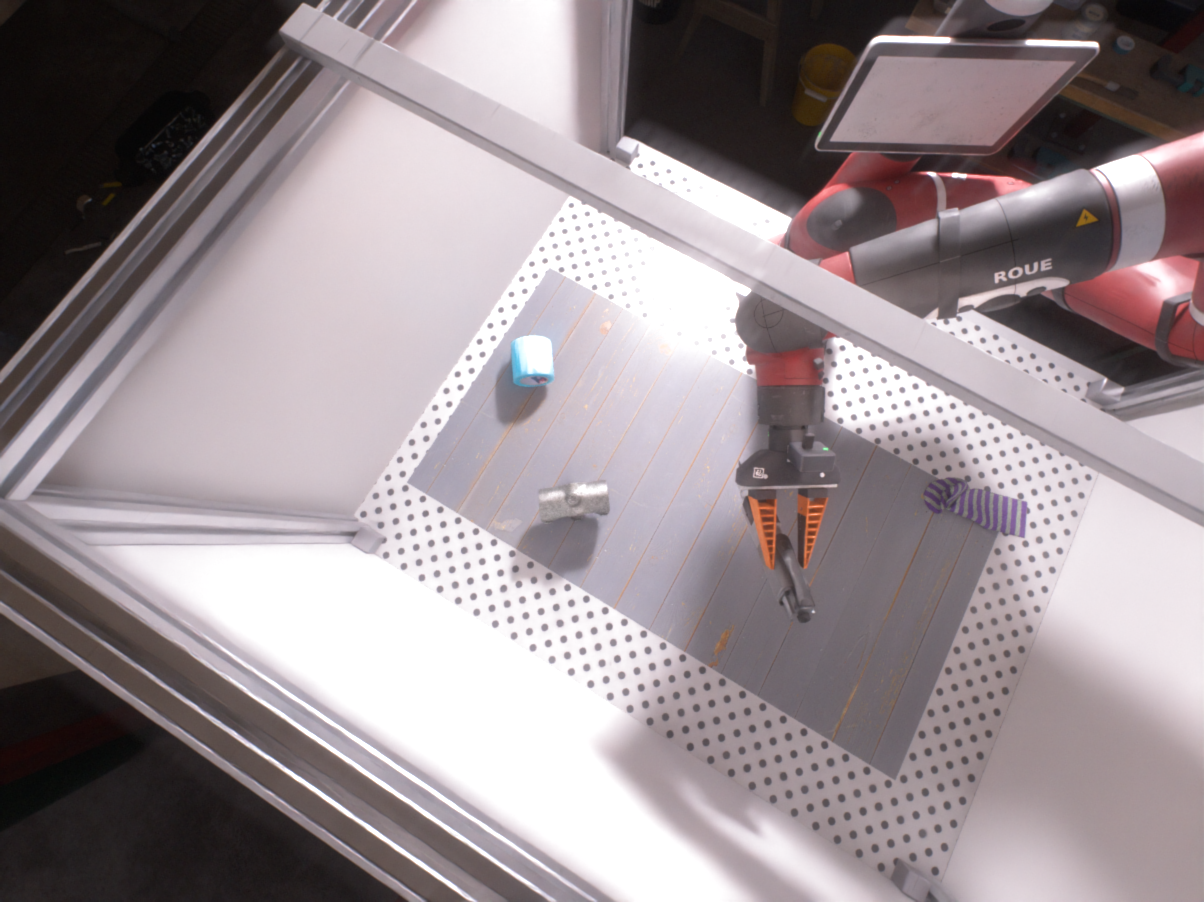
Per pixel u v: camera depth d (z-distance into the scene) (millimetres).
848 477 1042
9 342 1635
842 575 1003
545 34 772
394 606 788
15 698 1041
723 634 979
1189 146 389
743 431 1060
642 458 1048
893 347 376
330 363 717
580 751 666
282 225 533
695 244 392
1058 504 1034
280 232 535
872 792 927
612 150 1173
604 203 401
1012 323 1970
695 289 1126
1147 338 531
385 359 836
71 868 1584
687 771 832
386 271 723
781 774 932
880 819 918
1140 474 358
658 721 949
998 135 688
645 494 1033
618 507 1027
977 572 1005
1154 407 1005
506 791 482
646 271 1134
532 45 757
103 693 1257
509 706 674
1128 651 815
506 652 887
